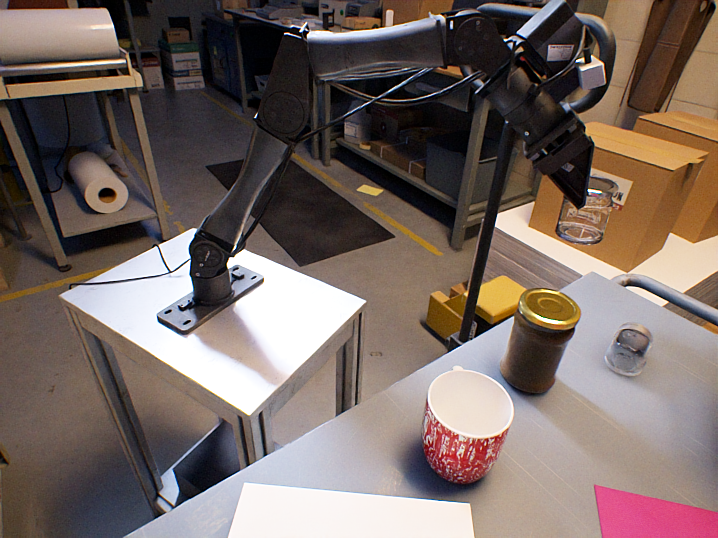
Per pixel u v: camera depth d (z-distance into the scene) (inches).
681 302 30.80
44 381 64.17
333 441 20.25
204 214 106.52
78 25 68.23
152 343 28.26
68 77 96.34
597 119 93.18
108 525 48.51
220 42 179.44
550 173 23.37
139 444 41.60
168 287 33.00
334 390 64.70
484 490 18.62
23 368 65.99
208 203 111.24
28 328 72.88
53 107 112.52
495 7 39.20
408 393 22.65
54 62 69.50
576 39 21.58
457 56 22.18
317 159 137.88
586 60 21.78
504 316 54.58
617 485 19.01
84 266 87.52
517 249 65.37
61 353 68.68
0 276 79.07
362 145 123.64
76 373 65.57
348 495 17.05
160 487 45.74
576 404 22.46
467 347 25.50
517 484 18.89
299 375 27.68
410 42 21.75
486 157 105.07
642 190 53.78
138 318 30.12
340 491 18.37
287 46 21.65
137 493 51.47
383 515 16.48
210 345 28.30
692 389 23.53
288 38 21.46
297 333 29.48
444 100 86.51
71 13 68.22
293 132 23.97
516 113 23.47
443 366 24.24
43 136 116.38
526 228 67.45
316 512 16.49
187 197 113.53
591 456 20.10
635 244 56.45
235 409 24.67
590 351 25.59
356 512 16.54
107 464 54.22
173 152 138.37
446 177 99.65
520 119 23.58
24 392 62.47
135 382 64.60
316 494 17.04
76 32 68.21
